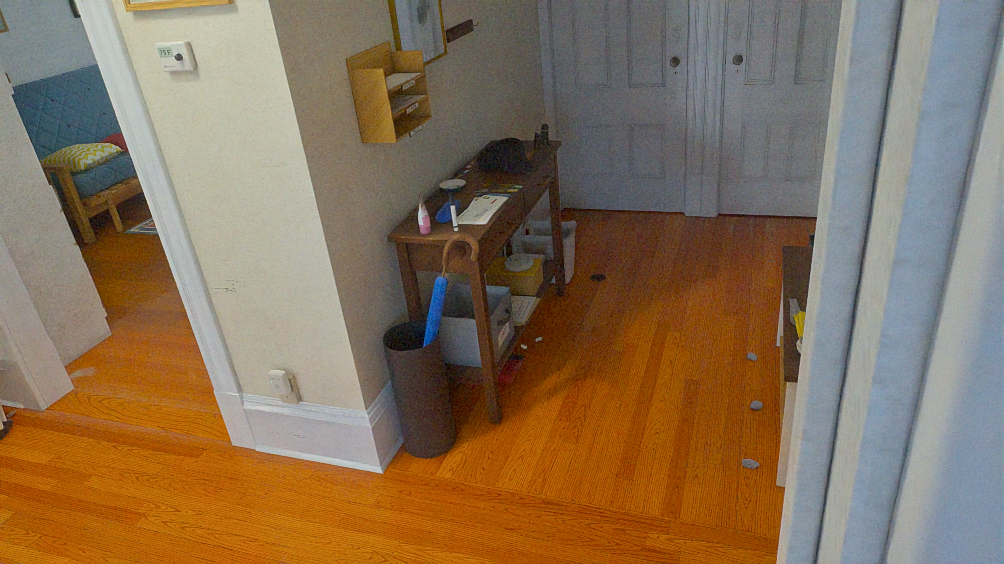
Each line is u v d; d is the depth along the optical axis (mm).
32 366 3070
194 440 2840
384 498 2447
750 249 3830
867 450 188
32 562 2349
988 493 158
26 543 2429
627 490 2367
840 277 209
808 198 4045
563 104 4255
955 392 152
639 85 4058
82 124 5381
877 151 190
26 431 3011
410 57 2437
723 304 3355
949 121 145
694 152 4114
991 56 138
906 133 157
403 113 2549
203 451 2773
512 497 2391
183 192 2269
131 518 2485
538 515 2309
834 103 203
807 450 241
